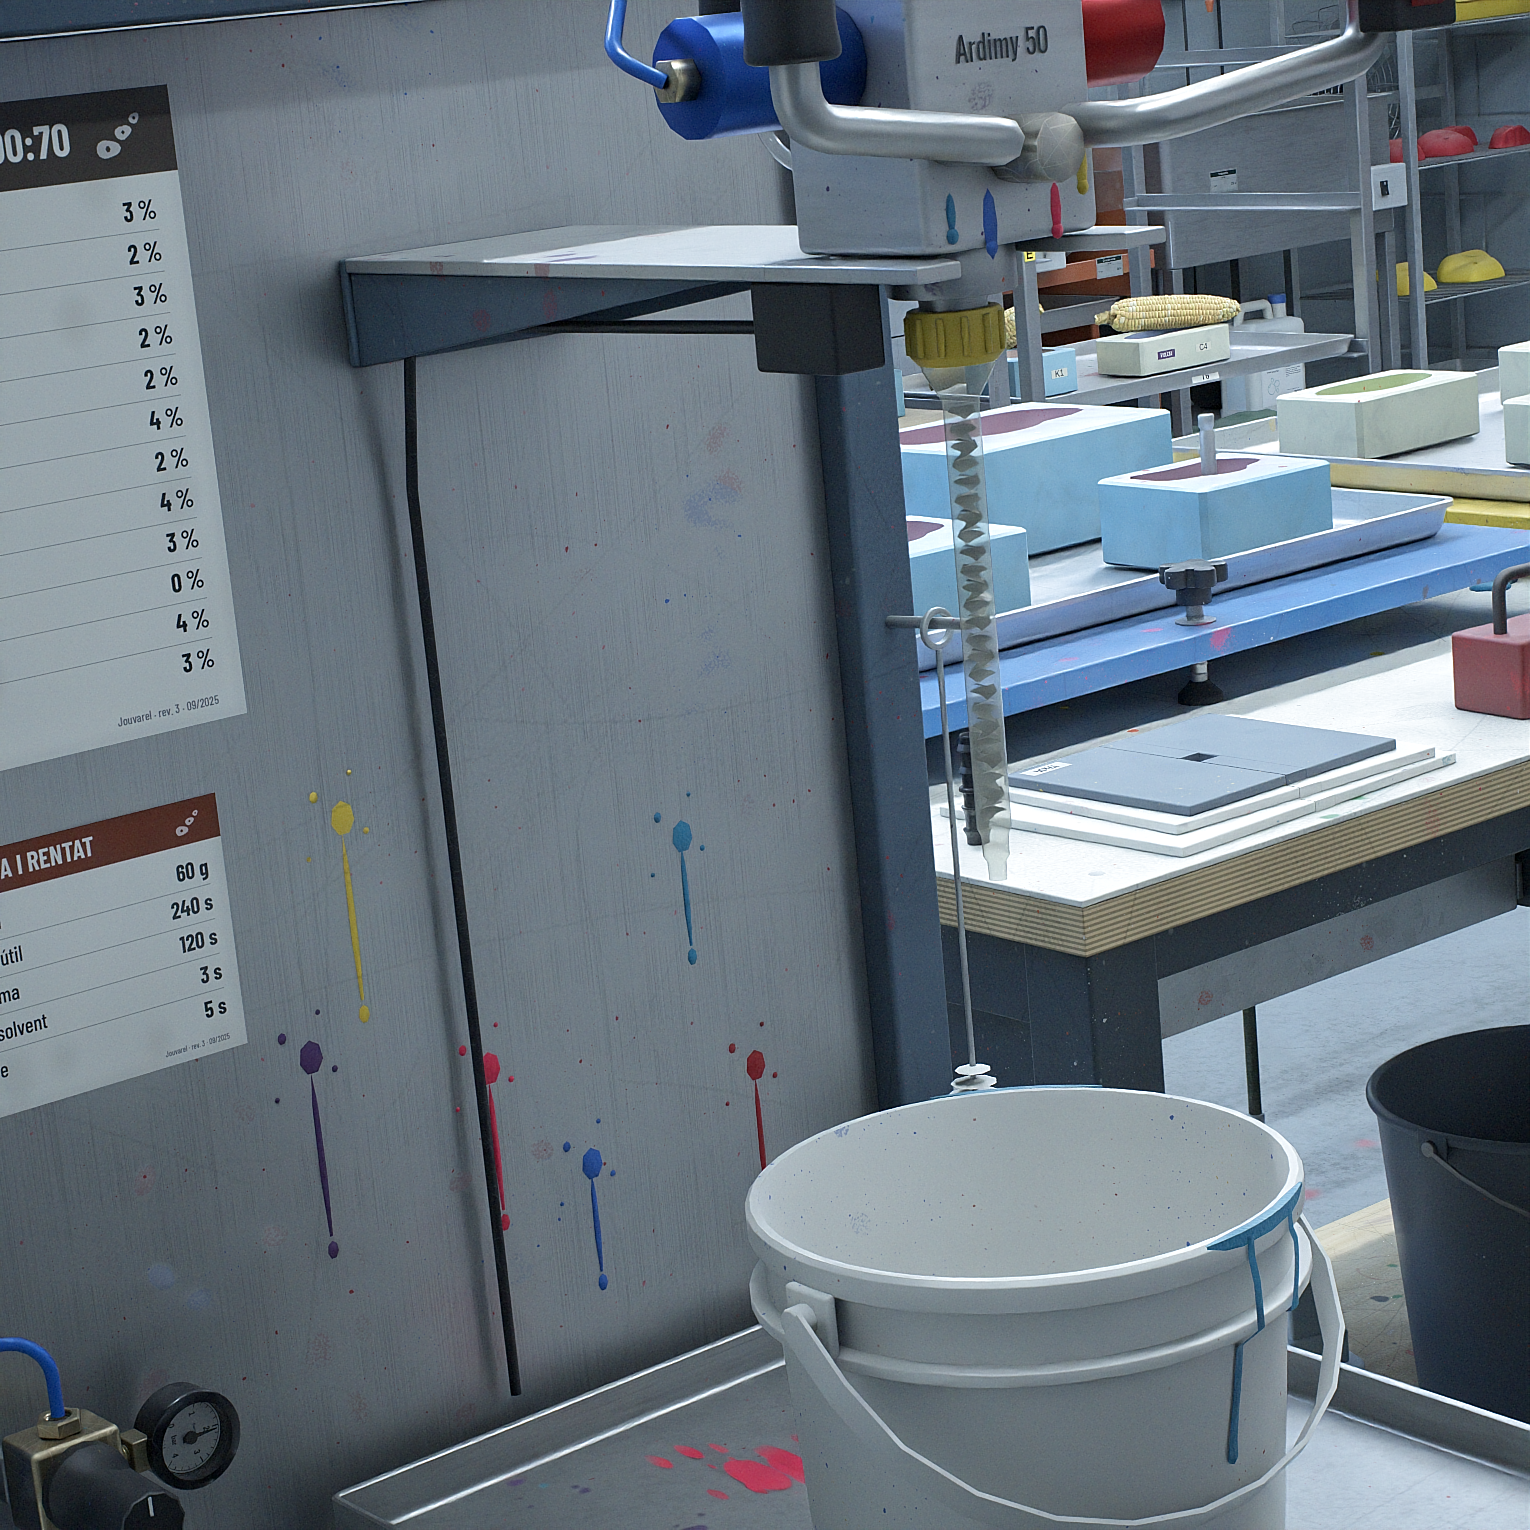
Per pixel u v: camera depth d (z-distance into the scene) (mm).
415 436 1481
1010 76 1218
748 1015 1657
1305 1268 1312
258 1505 1515
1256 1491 1292
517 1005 1571
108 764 1425
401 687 1511
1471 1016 4373
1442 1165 2516
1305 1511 1462
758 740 1641
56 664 1404
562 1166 1598
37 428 1386
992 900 1798
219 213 1427
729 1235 1666
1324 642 2298
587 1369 1621
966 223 1213
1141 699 2181
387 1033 1528
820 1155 1402
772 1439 1582
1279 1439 1325
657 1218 1637
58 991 1422
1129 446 2453
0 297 1370
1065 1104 1432
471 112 1498
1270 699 2148
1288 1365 1576
